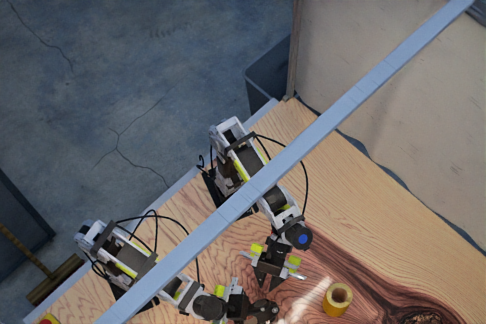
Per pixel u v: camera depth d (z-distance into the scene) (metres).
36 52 3.184
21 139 3.020
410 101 1.672
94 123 3.046
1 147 3.007
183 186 2.028
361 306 1.902
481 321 1.887
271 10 3.260
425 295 1.913
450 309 1.899
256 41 3.196
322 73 1.906
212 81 3.119
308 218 1.992
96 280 1.929
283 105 2.123
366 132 2.002
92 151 2.997
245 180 1.585
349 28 1.641
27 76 3.137
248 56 3.166
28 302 2.761
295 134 2.088
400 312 1.896
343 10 1.600
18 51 3.187
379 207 2.004
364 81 1.158
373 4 1.491
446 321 1.887
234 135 1.626
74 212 2.897
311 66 1.916
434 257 1.951
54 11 3.268
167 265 1.045
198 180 2.035
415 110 1.693
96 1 3.286
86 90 3.106
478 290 1.917
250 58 3.162
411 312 1.896
